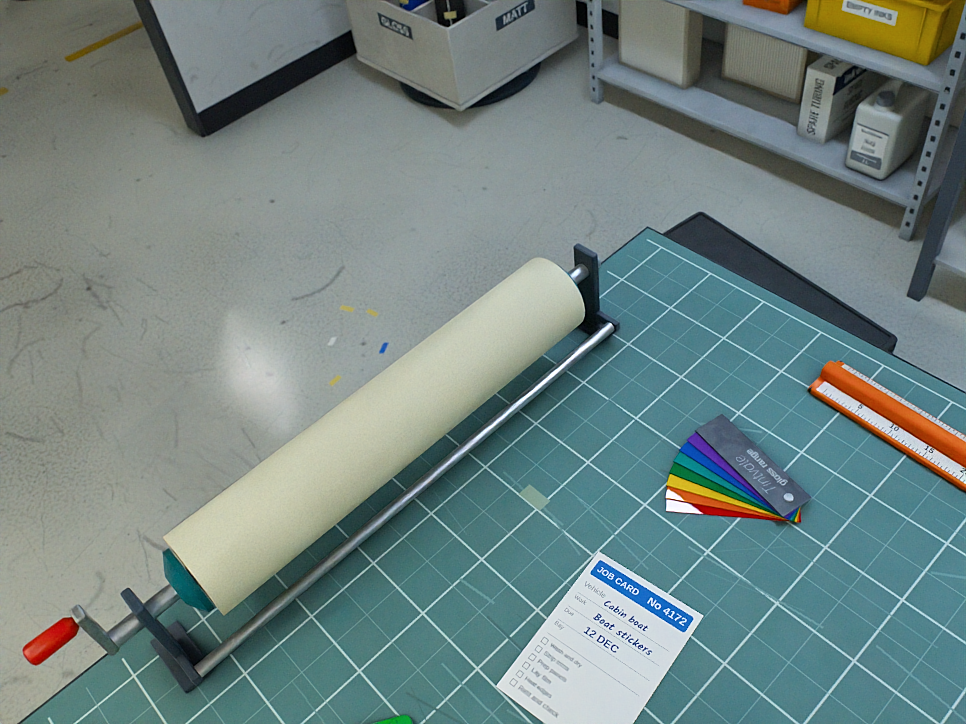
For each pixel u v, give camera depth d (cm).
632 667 100.4
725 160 304.6
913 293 250.2
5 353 284.5
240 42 347.4
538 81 353.1
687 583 106.5
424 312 273.1
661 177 302.8
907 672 96.4
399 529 116.6
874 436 117.0
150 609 99.1
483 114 342.3
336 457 105.0
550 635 104.1
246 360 268.8
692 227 220.4
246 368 266.5
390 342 266.3
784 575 105.6
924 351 238.9
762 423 120.6
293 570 114.4
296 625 109.2
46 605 220.1
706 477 114.9
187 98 343.2
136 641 110.4
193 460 245.3
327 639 107.4
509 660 102.8
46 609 219.4
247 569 99.8
